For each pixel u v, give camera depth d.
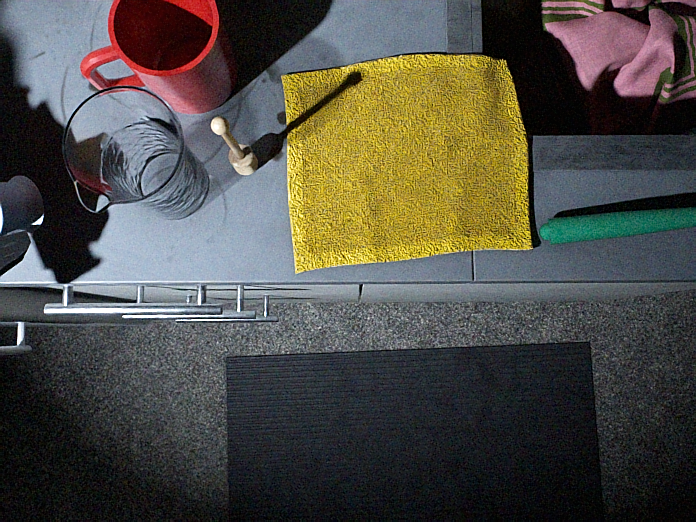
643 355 1.414
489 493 1.379
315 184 0.536
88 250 0.535
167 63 0.548
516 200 0.533
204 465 1.390
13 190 0.474
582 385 1.404
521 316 1.424
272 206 0.538
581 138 0.543
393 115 0.542
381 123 0.540
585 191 0.539
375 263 0.533
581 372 1.405
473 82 0.543
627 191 0.539
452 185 0.534
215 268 0.533
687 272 0.531
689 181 0.540
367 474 1.384
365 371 1.408
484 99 0.541
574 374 1.407
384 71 0.546
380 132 0.540
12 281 0.532
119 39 0.470
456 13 0.555
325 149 0.540
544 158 0.541
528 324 1.422
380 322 1.423
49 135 0.546
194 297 1.109
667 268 0.532
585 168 0.540
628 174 0.541
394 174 0.537
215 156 0.543
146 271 0.533
